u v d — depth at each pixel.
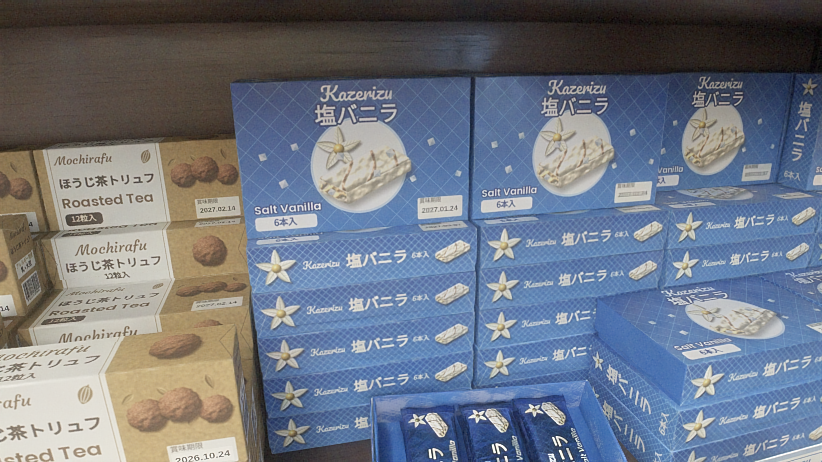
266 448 0.452
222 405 0.297
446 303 0.438
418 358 0.449
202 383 0.290
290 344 0.416
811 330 0.406
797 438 0.423
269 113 0.380
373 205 0.420
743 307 0.447
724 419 0.390
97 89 0.478
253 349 0.425
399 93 0.399
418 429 0.386
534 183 0.448
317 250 0.399
